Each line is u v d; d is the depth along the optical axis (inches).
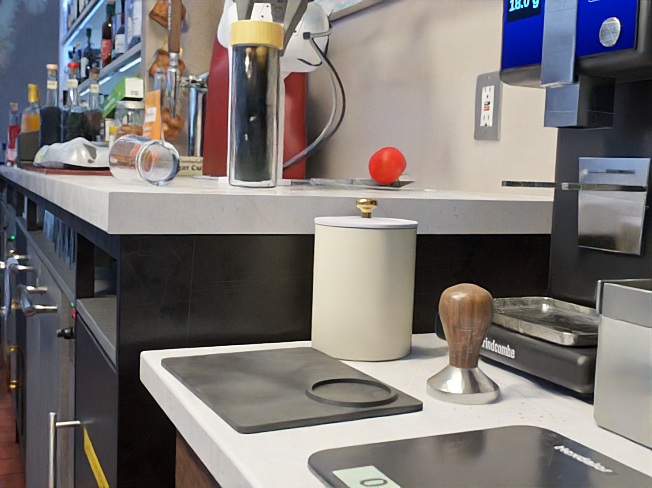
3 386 148.76
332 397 23.10
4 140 313.79
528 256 37.33
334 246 28.55
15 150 149.98
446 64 57.77
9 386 104.63
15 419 118.87
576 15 26.69
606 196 29.31
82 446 45.17
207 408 22.38
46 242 80.46
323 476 15.95
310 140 81.14
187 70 102.84
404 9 63.38
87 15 158.55
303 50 51.56
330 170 76.60
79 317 46.74
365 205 29.55
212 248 30.81
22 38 313.11
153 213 29.64
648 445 20.22
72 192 39.45
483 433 18.90
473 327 23.82
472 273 36.07
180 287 30.42
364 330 28.39
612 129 29.40
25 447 95.68
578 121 27.11
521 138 49.87
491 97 52.42
